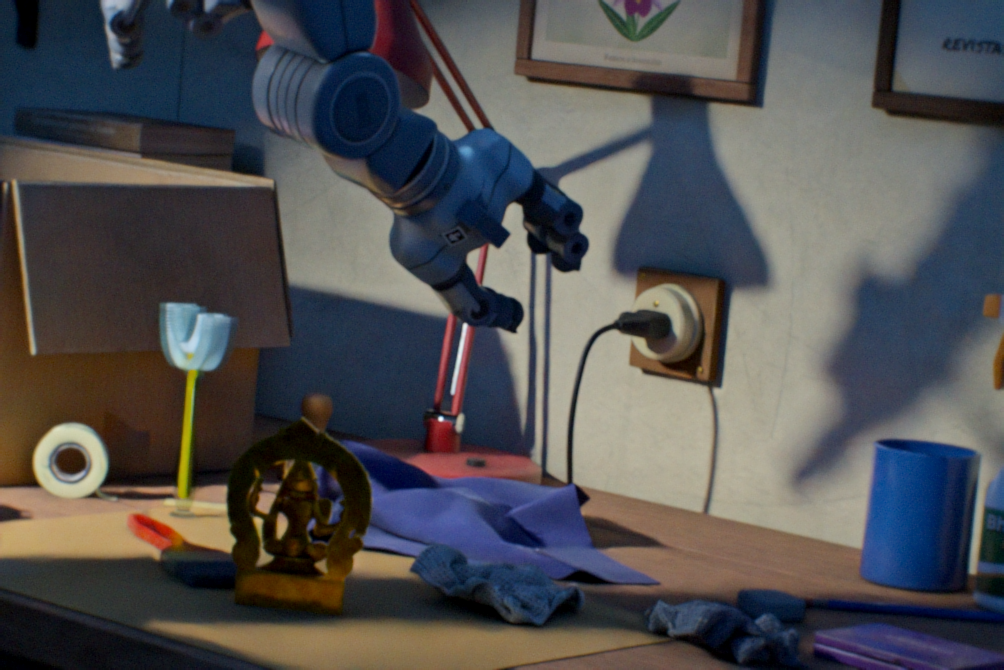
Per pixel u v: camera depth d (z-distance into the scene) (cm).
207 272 244.1
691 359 252.3
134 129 275.7
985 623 216.3
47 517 224.2
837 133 243.8
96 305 235.0
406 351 275.6
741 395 250.9
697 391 253.9
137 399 243.6
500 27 267.0
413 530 224.3
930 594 225.7
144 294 238.8
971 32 234.1
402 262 194.1
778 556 235.9
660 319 249.8
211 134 281.7
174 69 294.6
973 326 236.0
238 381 251.5
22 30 307.9
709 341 251.0
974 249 235.7
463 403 271.2
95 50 302.0
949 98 235.0
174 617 193.0
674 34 253.0
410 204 190.7
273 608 198.5
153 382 244.6
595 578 219.8
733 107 250.6
